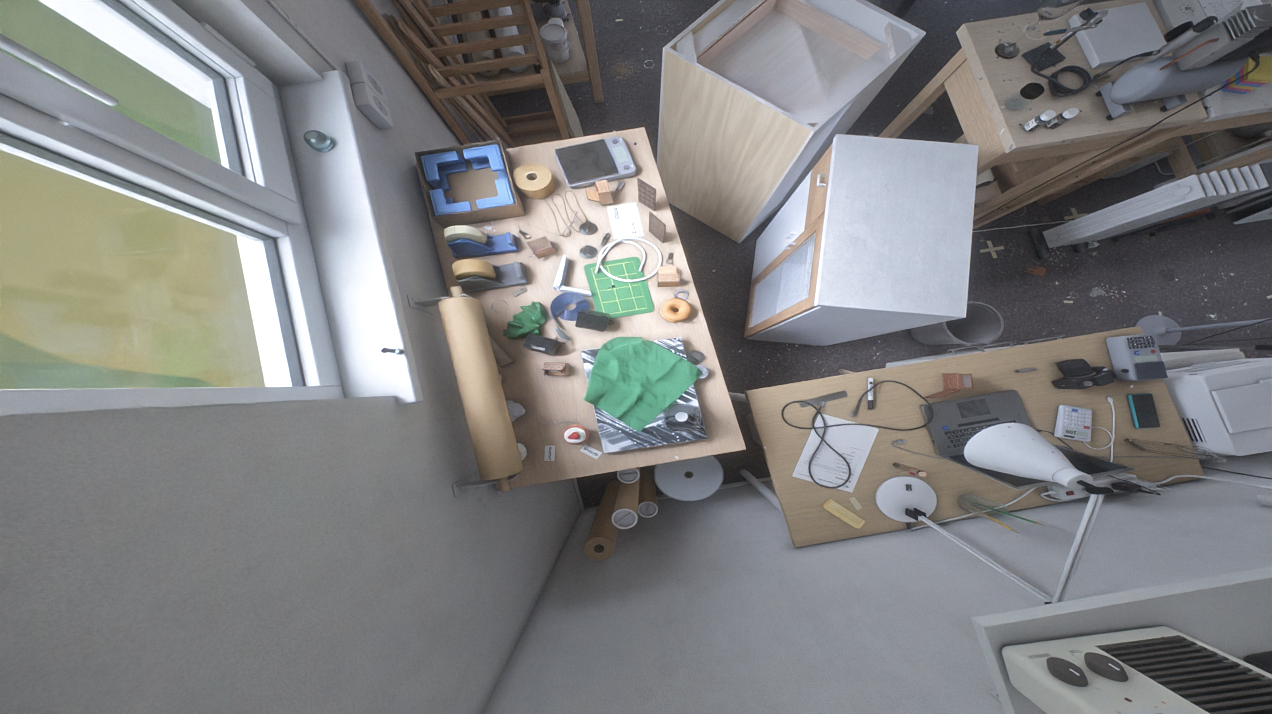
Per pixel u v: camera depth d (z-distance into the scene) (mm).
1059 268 1949
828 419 1146
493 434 815
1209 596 454
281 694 401
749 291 1945
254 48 703
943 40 2080
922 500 1099
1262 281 1938
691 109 1287
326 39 840
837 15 1214
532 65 1835
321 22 840
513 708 702
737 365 1907
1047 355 1164
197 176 550
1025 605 748
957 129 2028
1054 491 1102
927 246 1048
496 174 1078
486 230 1066
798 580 958
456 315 836
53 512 290
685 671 722
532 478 997
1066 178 1499
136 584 321
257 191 639
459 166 1070
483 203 1007
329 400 569
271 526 439
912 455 1136
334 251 750
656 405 972
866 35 1212
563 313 1041
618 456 1002
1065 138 1085
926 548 1007
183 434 383
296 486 481
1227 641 449
